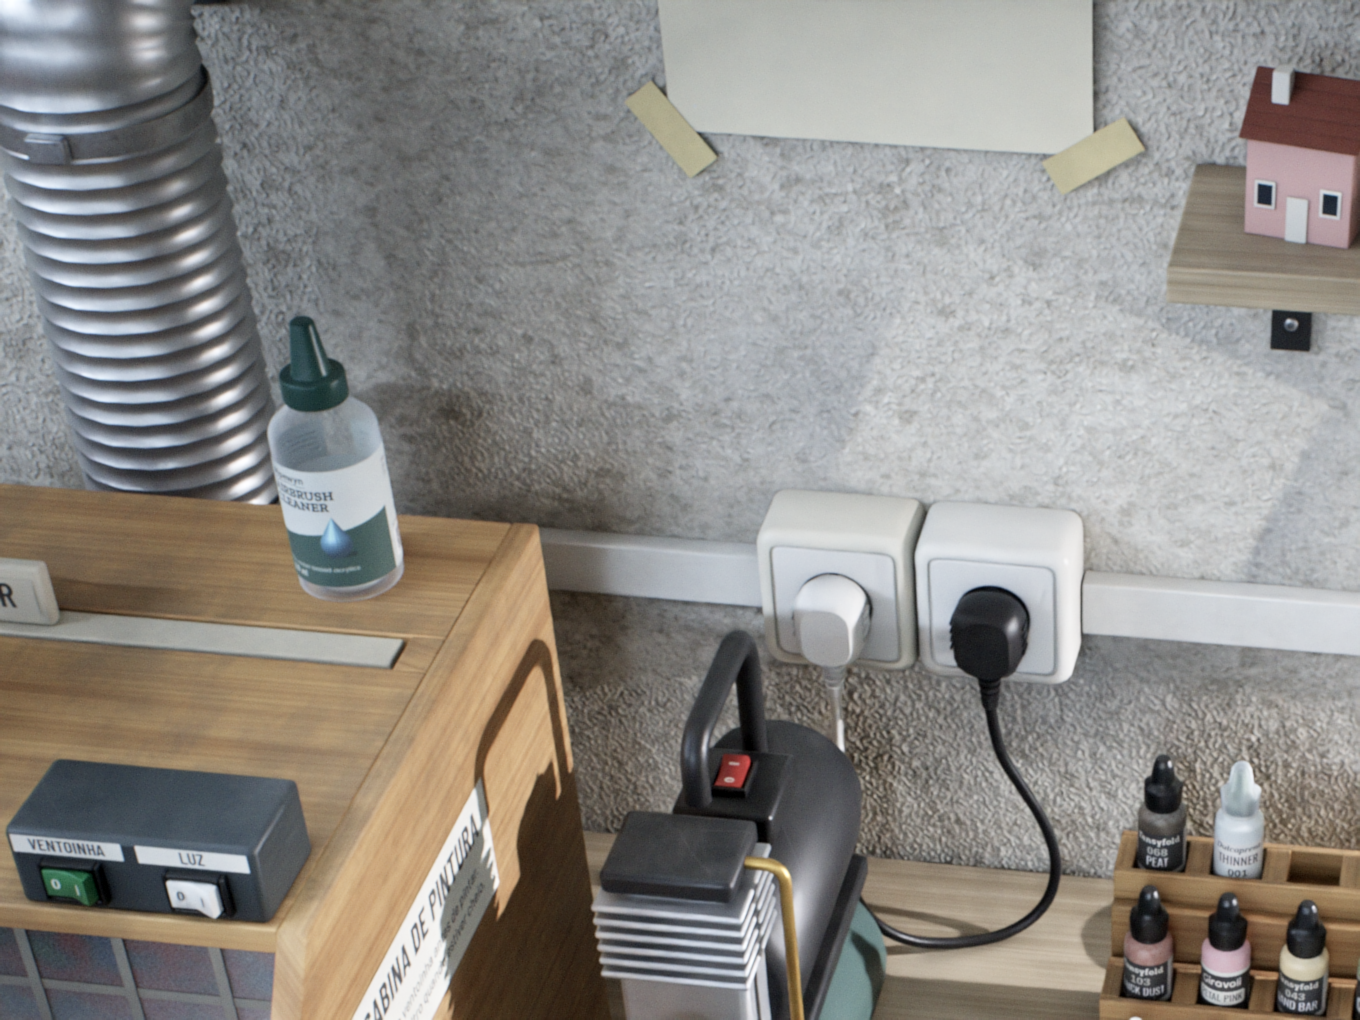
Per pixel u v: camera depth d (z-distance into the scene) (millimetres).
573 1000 1425
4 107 1261
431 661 1215
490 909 1285
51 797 1080
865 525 1478
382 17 1371
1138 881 1454
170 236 1305
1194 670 1546
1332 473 1455
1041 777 1608
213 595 1255
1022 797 1545
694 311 1449
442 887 1217
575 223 1427
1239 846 1436
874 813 1643
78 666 1212
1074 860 1644
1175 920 1458
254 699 1193
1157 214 1378
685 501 1524
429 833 1197
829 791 1377
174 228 1304
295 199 1442
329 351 1497
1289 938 1414
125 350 1329
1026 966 1580
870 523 1480
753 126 1375
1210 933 1419
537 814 1340
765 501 1517
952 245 1404
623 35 1359
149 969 1355
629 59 1367
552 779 1357
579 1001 1436
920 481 1495
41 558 1279
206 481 1382
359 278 1466
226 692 1197
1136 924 1421
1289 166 1268
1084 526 1497
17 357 1529
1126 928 1466
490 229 1437
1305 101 1257
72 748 1166
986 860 1653
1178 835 1443
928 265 1413
